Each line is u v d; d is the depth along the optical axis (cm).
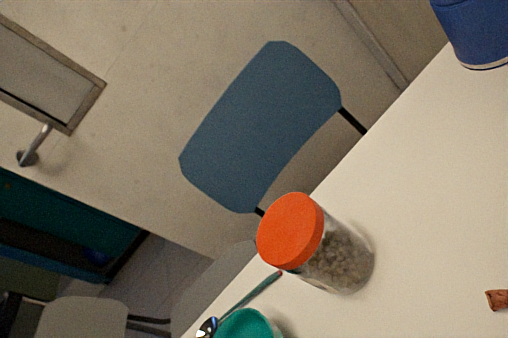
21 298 107.0
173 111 101.1
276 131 79.3
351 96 119.5
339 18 104.6
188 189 115.3
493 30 35.1
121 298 249.3
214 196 79.8
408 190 39.1
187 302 108.6
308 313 40.6
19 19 79.1
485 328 27.7
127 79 92.8
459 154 36.8
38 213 229.0
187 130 105.4
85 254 273.7
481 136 36.0
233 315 42.5
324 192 48.7
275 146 80.2
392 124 45.8
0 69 84.1
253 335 43.3
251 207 81.8
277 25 99.4
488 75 39.0
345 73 114.4
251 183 81.3
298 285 43.8
